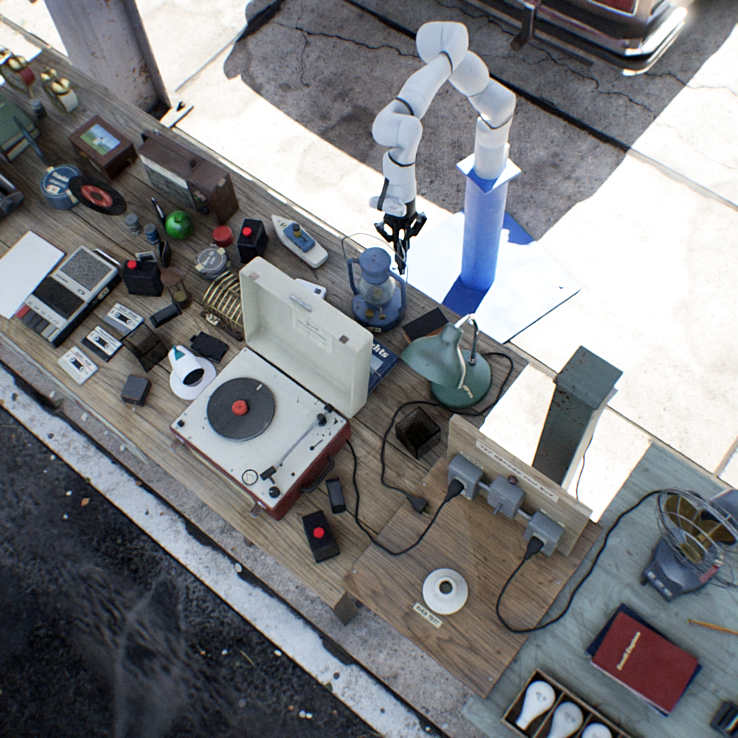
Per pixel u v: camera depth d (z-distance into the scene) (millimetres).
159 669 2737
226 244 2490
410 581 2032
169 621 2801
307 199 3501
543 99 3659
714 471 2916
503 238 3349
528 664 1957
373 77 3767
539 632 1987
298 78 3791
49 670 2754
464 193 3469
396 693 2670
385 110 1935
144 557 2898
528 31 3382
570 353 3134
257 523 2140
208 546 2903
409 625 1988
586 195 3431
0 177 2518
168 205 2580
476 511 2096
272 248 2491
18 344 2403
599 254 3308
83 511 2981
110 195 2476
